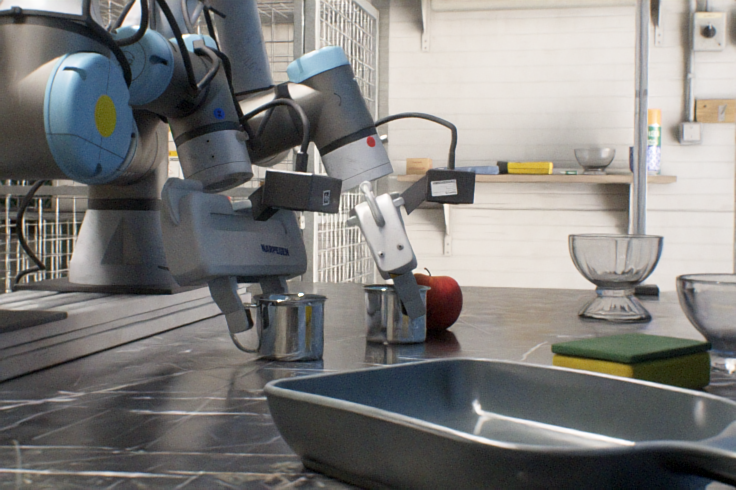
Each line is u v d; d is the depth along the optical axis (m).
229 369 0.862
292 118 1.017
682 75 3.181
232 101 0.969
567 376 0.601
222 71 0.969
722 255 3.164
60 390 0.762
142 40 0.847
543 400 0.610
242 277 0.963
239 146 0.949
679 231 3.192
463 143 3.339
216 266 0.865
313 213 2.630
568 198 3.266
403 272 0.949
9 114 0.711
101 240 1.133
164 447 0.592
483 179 3.068
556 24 3.265
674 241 3.196
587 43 3.245
